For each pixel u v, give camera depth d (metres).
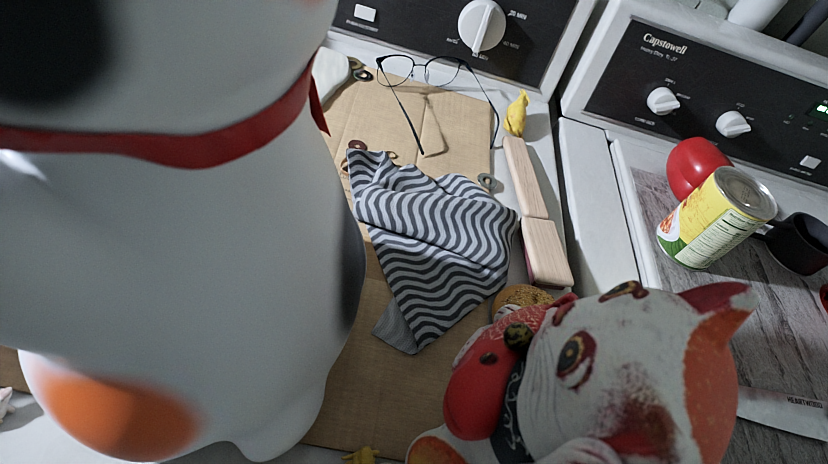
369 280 0.435
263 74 0.173
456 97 0.651
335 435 0.346
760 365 0.487
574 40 0.652
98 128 0.141
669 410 0.170
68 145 0.142
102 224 0.178
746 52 0.633
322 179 0.253
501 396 0.239
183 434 0.253
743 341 0.501
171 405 0.235
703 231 0.507
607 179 0.638
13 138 0.133
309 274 0.249
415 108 0.611
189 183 0.177
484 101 0.664
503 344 0.260
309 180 0.239
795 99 0.669
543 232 0.508
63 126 0.135
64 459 0.297
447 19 0.640
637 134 0.719
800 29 0.692
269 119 0.187
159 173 0.169
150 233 0.185
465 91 0.675
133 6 0.115
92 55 0.120
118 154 0.156
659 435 0.160
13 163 0.166
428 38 0.658
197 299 0.207
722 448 0.186
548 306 0.304
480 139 0.608
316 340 0.271
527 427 0.207
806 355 0.515
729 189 0.492
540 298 0.437
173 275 0.198
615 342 0.192
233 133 0.176
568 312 0.213
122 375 0.217
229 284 0.213
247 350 0.235
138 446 0.247
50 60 0.117
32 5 0.105
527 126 0.663
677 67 0.648
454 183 0.534
